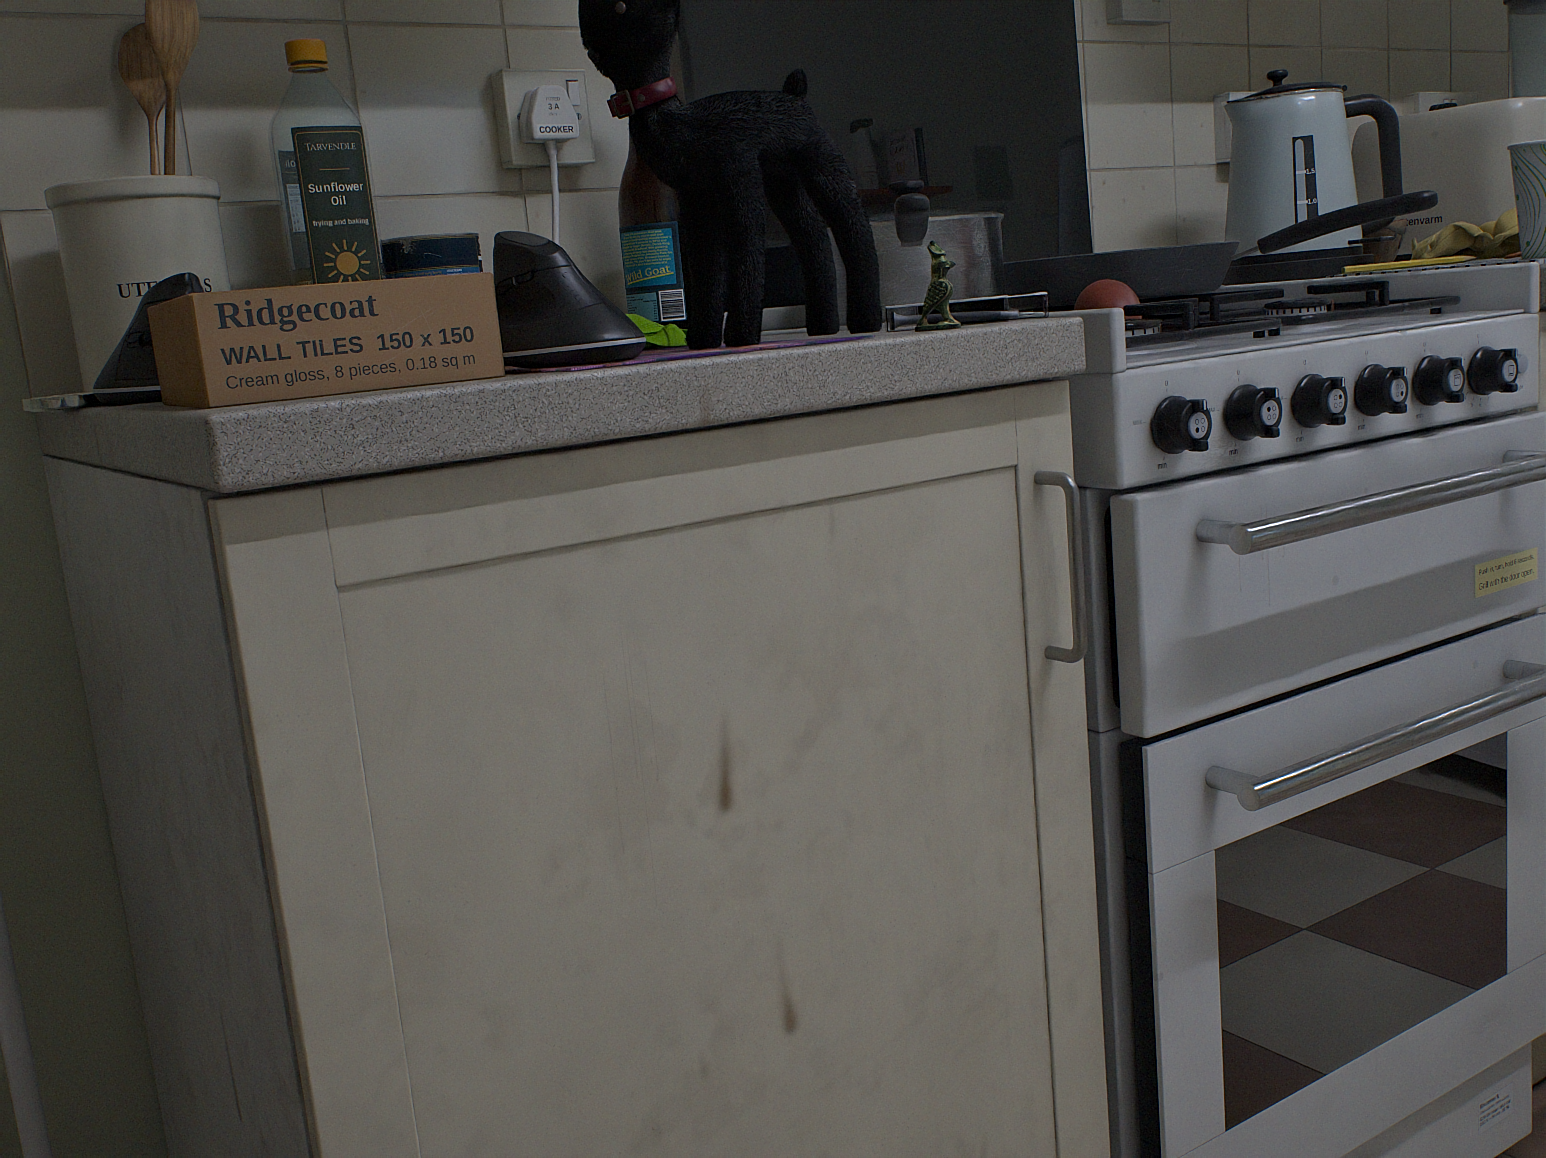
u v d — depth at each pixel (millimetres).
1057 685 1087
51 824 1259
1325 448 1256
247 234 1290
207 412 736
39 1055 1273
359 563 790
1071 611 1087
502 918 862
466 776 840
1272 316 1392
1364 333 1229
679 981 934
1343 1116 1295
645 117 929
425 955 837
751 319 961
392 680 810
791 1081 992
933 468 1001
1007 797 1075
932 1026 1058
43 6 1186
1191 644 1121
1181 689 1120
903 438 984
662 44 915
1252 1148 1228
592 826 888
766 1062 979
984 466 1026
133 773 1112
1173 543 1099
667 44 920
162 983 1179
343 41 1318
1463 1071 1396
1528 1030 1454
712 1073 956
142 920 1210
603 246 1478
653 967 922
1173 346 1209
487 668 840
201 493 761
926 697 1023
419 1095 844
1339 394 1159
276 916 797
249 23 1273
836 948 1002
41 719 1246
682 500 896
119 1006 1305
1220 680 1144
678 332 1129
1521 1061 1480
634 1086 924
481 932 855
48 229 1204
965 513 1025
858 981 1015
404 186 1362
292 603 773
